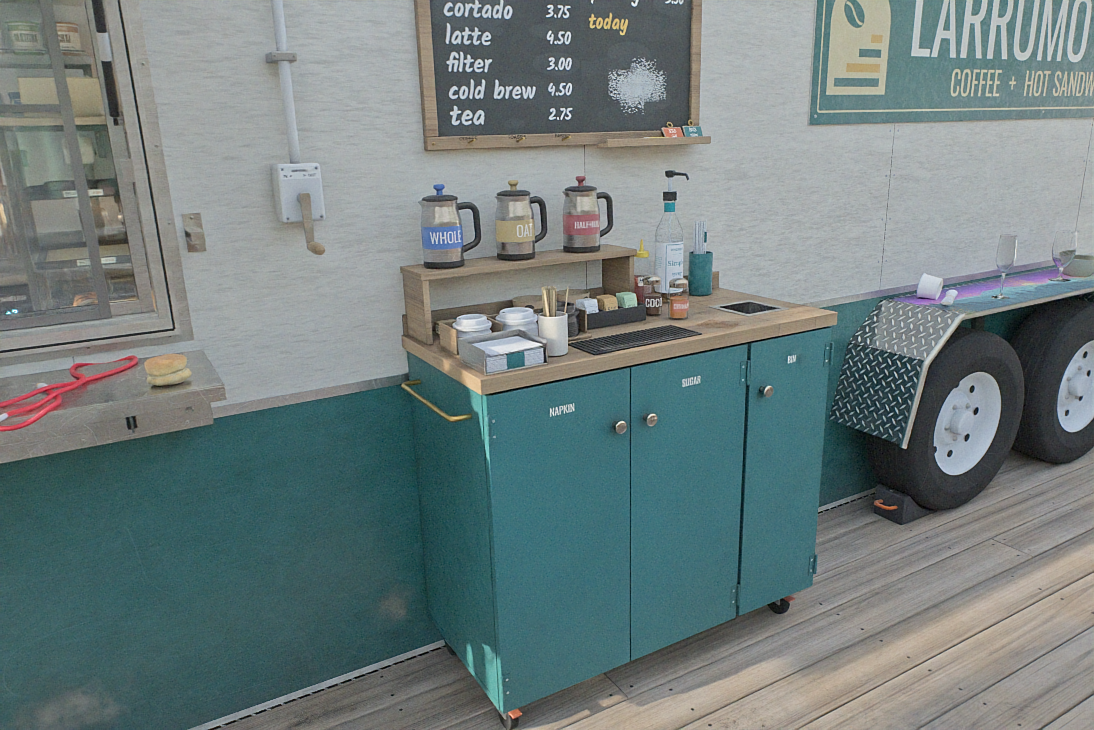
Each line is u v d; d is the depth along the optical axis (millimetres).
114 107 1473
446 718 1910
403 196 1834
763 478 2006
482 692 1997
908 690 1957
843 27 2383
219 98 1596
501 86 1876
